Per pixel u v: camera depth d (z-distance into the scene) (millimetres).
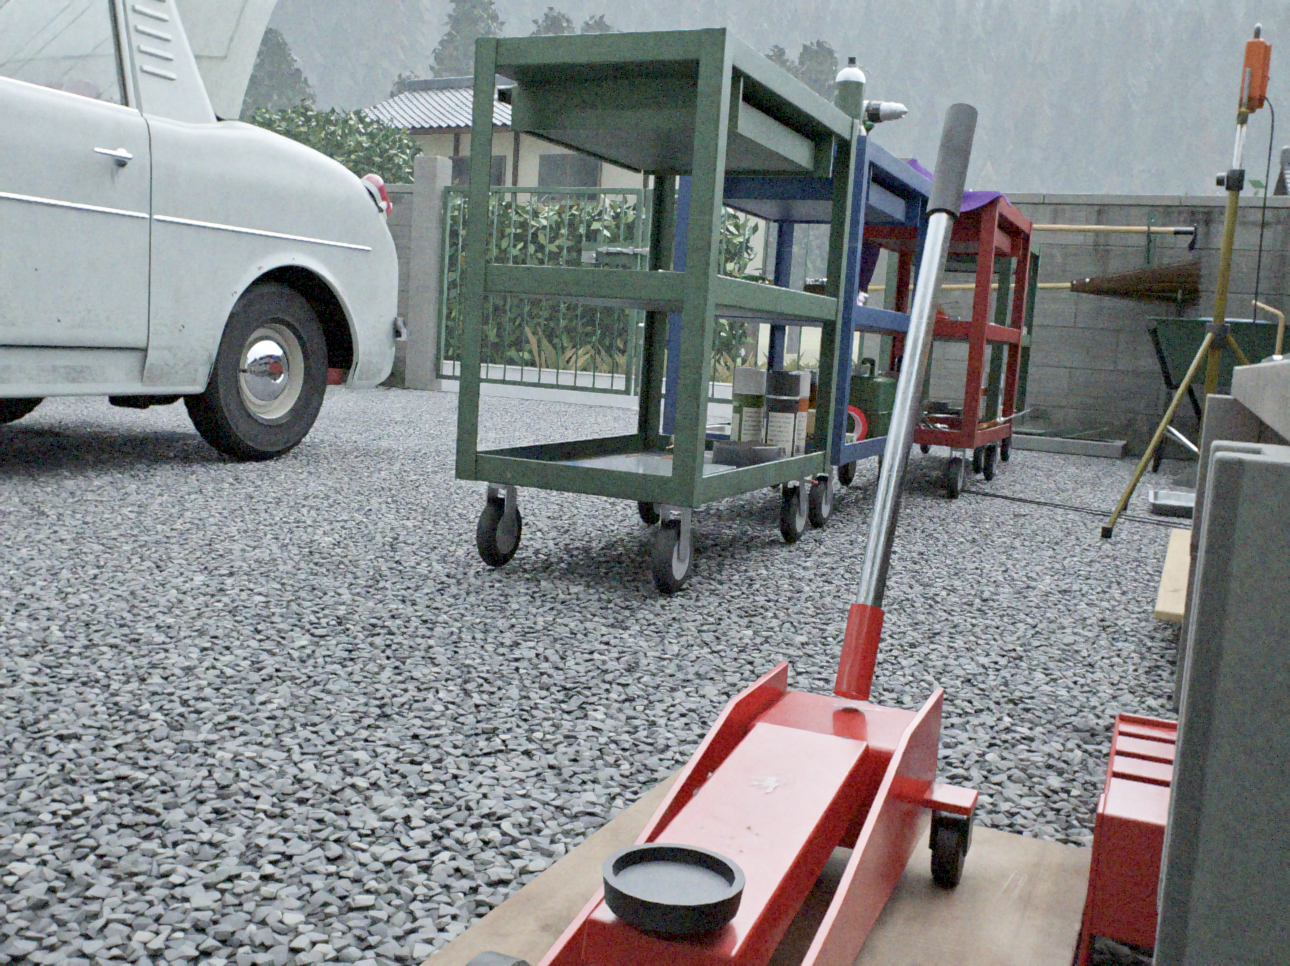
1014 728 1390
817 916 856
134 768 1112
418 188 7272
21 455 3177
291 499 2757
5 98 2490
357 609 1745
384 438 4270
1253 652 406
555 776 1161
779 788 765
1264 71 2972
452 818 1044
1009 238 3961
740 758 806
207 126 3022
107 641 1499
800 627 1814
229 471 3176
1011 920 869
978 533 2931
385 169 20643
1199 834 417
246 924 843
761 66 1972
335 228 3449
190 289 2984
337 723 1261
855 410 3110
